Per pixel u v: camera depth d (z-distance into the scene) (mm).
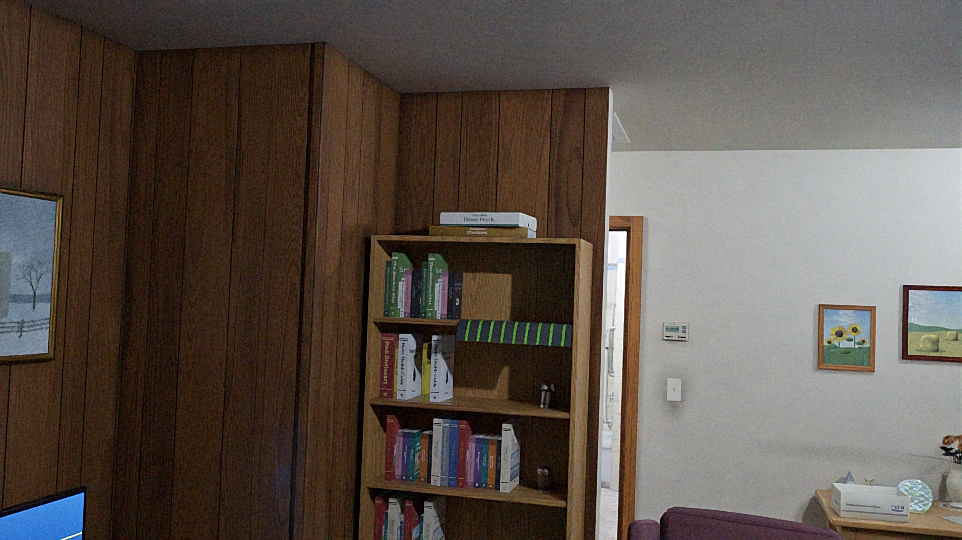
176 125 2844
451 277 3042
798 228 4247
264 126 2756
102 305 2763
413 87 3269
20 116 2419
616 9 2312
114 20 2572
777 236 4271
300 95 2727
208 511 2745
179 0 2370
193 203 2813
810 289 4219
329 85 2740
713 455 4304
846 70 2819
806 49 2607
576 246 2847
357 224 3002
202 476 2757
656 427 4384
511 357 3166
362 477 3010
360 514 3005
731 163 4346
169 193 2839
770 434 4237
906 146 4074
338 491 2903
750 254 4301
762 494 4234
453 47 2722
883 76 2875
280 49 2754
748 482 4254
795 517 4189
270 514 2687
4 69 2360
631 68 2891
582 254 2881
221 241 2778
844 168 4203
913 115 3428
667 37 2539
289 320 2701
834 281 4191
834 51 2617
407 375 3048
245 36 2686
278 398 2698
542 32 2536
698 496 4314
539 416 2860
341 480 2924
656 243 4427
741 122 3677
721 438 4297
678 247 4397
